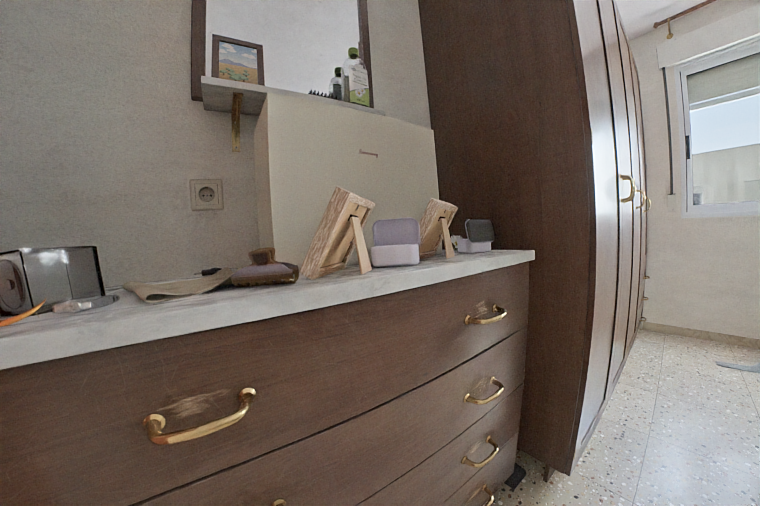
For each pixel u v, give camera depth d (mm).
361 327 344
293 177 449
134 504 193
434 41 917
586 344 633
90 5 392
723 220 1339
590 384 675
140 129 482
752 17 1019
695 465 665
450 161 964
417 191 628
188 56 520
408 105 947
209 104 536
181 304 235
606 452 809
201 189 576
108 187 457
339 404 329
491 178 829
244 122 619
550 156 654
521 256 574
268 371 273
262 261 321
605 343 802
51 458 156
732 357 1205
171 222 540
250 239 657
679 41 1323
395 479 402
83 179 428
